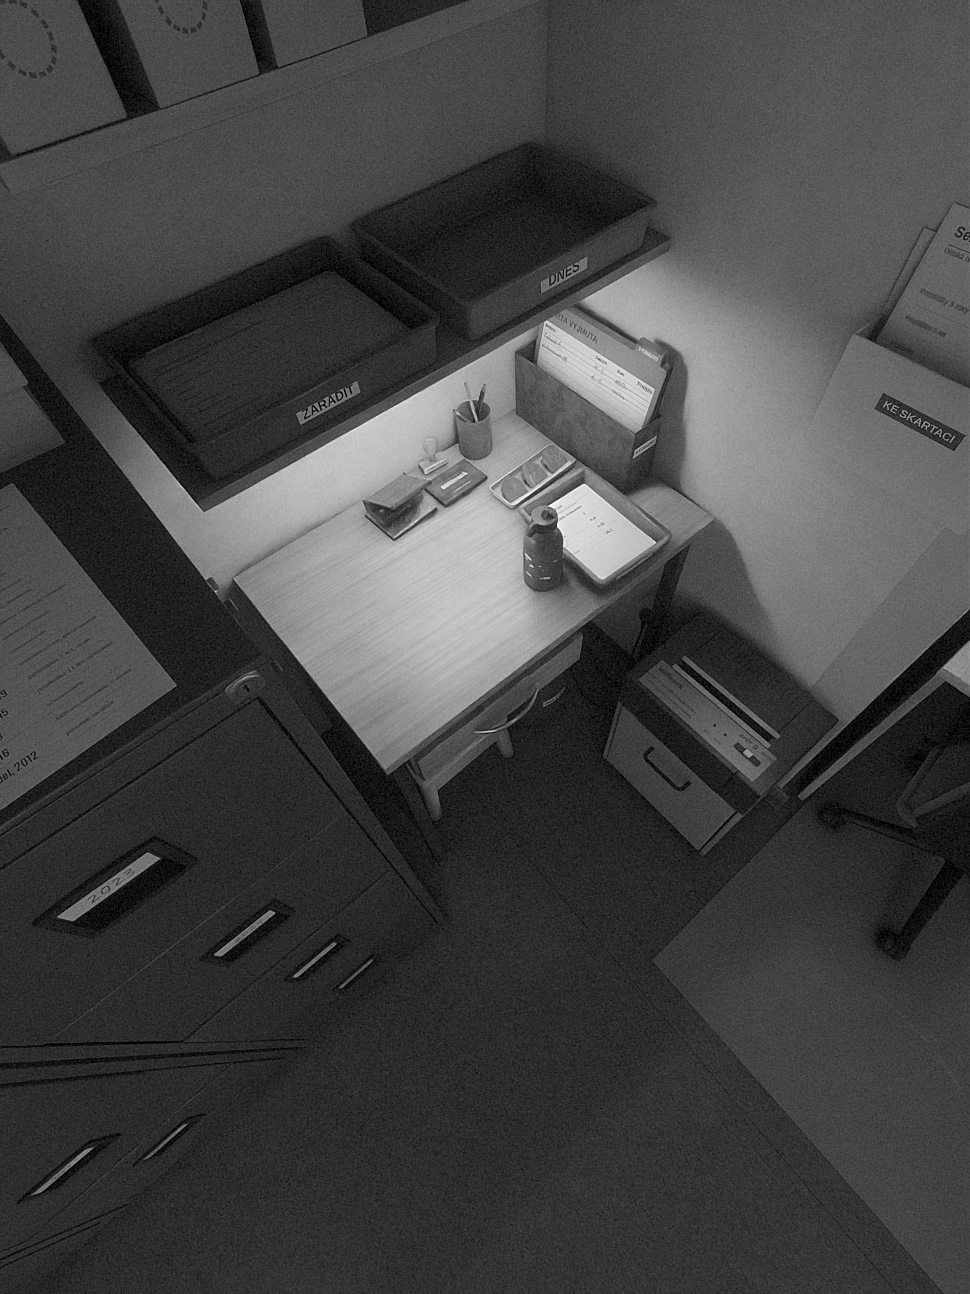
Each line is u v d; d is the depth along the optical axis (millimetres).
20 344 698
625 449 1202
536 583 1157
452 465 1354
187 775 514
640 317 1143
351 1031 1496
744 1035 1454
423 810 1332
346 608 1177
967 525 840
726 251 949
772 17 748
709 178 907
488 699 1115
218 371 826
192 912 675
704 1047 1447
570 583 1182
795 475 1080
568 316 1217
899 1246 1270
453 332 907
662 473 1334
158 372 830
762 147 832
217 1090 1212
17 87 427
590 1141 1372
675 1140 1366
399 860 1023
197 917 690
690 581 1473
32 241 747
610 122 976
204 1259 1309
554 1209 1320
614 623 1873
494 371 1366
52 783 436
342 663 1117
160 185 790
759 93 800
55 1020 637
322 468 1236
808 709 1312
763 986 1501
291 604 1188
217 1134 1411
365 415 838
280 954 950
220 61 481
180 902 644
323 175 900
